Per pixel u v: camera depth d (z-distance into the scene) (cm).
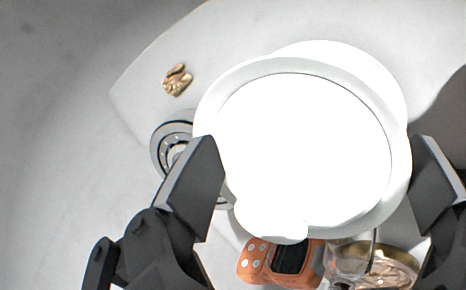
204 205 5.7
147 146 12.0
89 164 6.8
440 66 5.6
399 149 5.9
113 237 11.8
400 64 6.2
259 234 7.7
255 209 6.5
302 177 6.4
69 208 6.0
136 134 10.2
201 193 5.4
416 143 6.0
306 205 7.8
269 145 5.4
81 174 6.3
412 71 6.4
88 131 5.0
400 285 30.4
